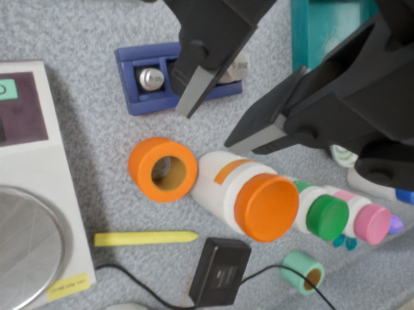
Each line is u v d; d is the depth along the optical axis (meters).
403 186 0.062
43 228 0.200
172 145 0.248
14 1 0.205
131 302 0.312
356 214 0.357
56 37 0.223
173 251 0.323
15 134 0.191
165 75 0.251
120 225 0.285
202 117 0.301
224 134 0.319
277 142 0.087
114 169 0.269
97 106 0.249
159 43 0.243
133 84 0.240
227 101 0.311
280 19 0.319
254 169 0.247
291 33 0.330
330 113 0.055
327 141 0.063
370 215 0.342
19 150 0.191
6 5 0.204
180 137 0.294
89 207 0.266
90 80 0.241
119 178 0.273
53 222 0.201
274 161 0.366
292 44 0.333
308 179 0.406
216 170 0.268
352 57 0.064
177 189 0.261
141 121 0.270
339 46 0.066
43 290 0.209
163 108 0.257
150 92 0.263
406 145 0.057
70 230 0.219
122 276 0.299
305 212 0.309
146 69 0.238
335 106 0.053
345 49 0.063
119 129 0.262
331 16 0.338
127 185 0.279
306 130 0.063
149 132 0.277
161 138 0.270
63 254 0.210
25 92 0.197
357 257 0.511
